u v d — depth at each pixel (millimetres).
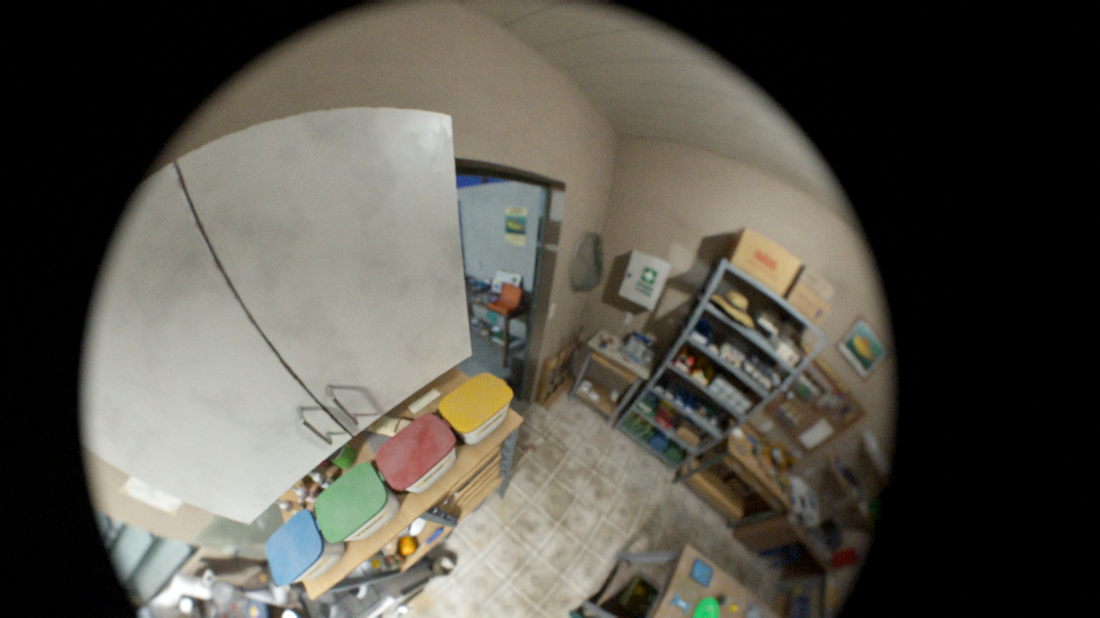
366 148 130
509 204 1697
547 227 994
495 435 606
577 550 1363
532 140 453
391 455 441
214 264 84
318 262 195
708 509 1336
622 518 1485
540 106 333
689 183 564
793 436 620
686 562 589
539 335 1636
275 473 282
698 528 1246
